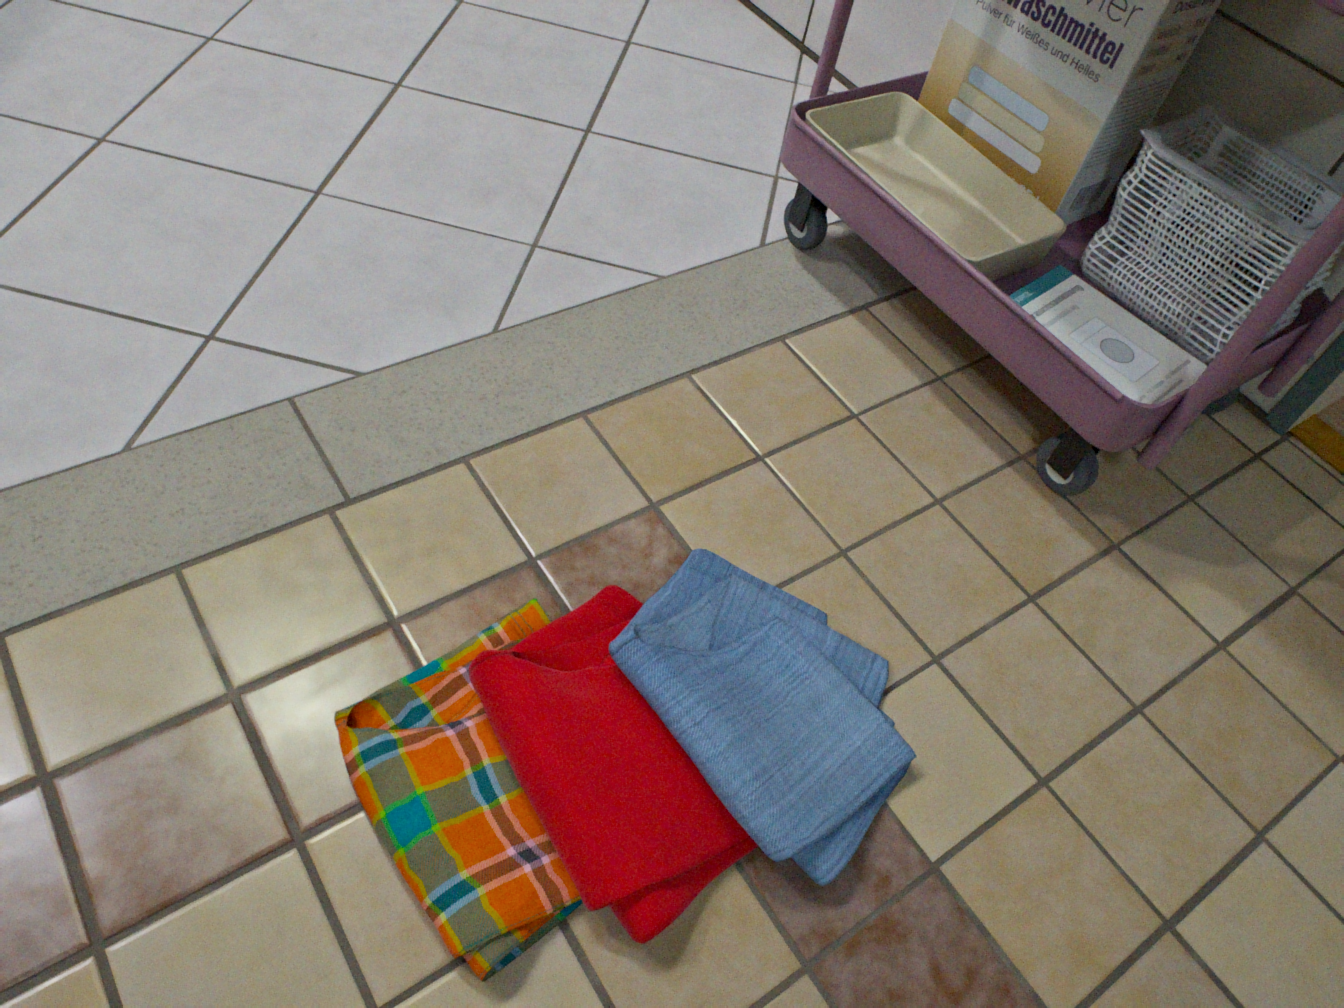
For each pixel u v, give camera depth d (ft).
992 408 2.766
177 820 1.751
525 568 2.198
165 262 2.634
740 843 1.848
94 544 2.071
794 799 1.809
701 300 2.870
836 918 1.818
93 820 1.730
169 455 2.243
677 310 2.826
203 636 1.984
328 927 1.681
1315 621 2.450
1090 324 2.512
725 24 3.978
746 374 2.701
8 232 2.616
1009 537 2.472
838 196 2.725
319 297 2.639
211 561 2.088
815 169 2.762
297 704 1.919
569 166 3.200
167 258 2.645
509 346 2.630
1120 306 2.581
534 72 3.524
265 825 1.769
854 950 1.787
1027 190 2.835
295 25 3.479
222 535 2.132
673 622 2.053
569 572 2.208
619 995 1.682
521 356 2.614
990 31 2.731
